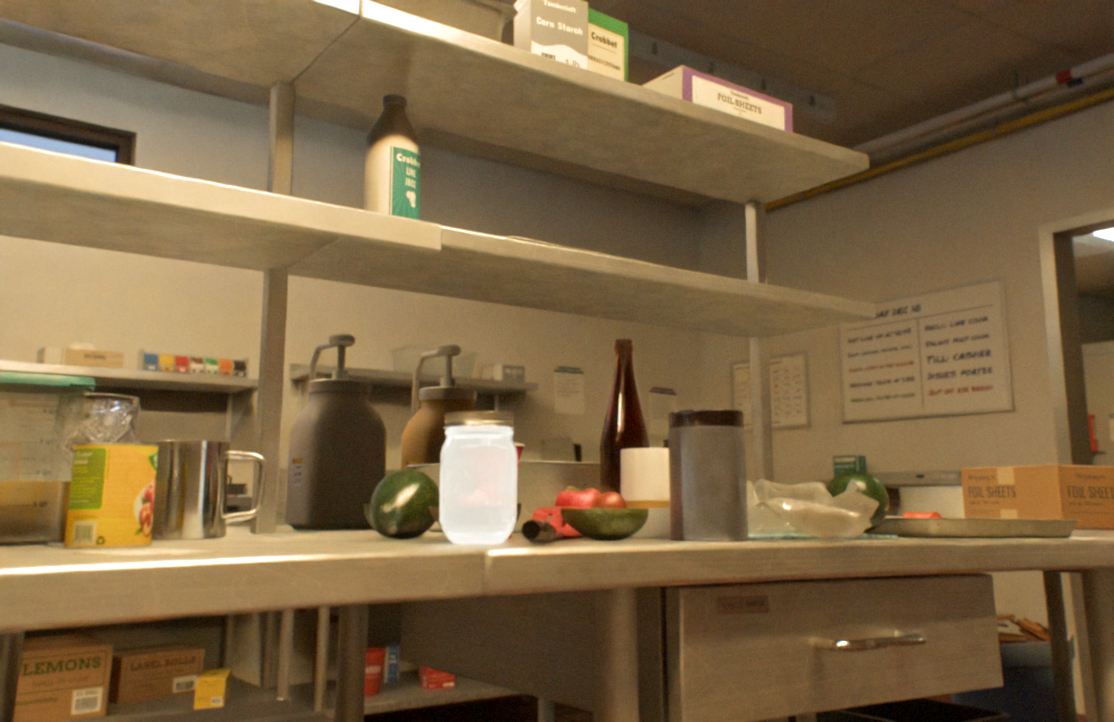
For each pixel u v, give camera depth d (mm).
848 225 5312
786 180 2053
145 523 1017
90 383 1163
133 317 4274
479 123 1747
